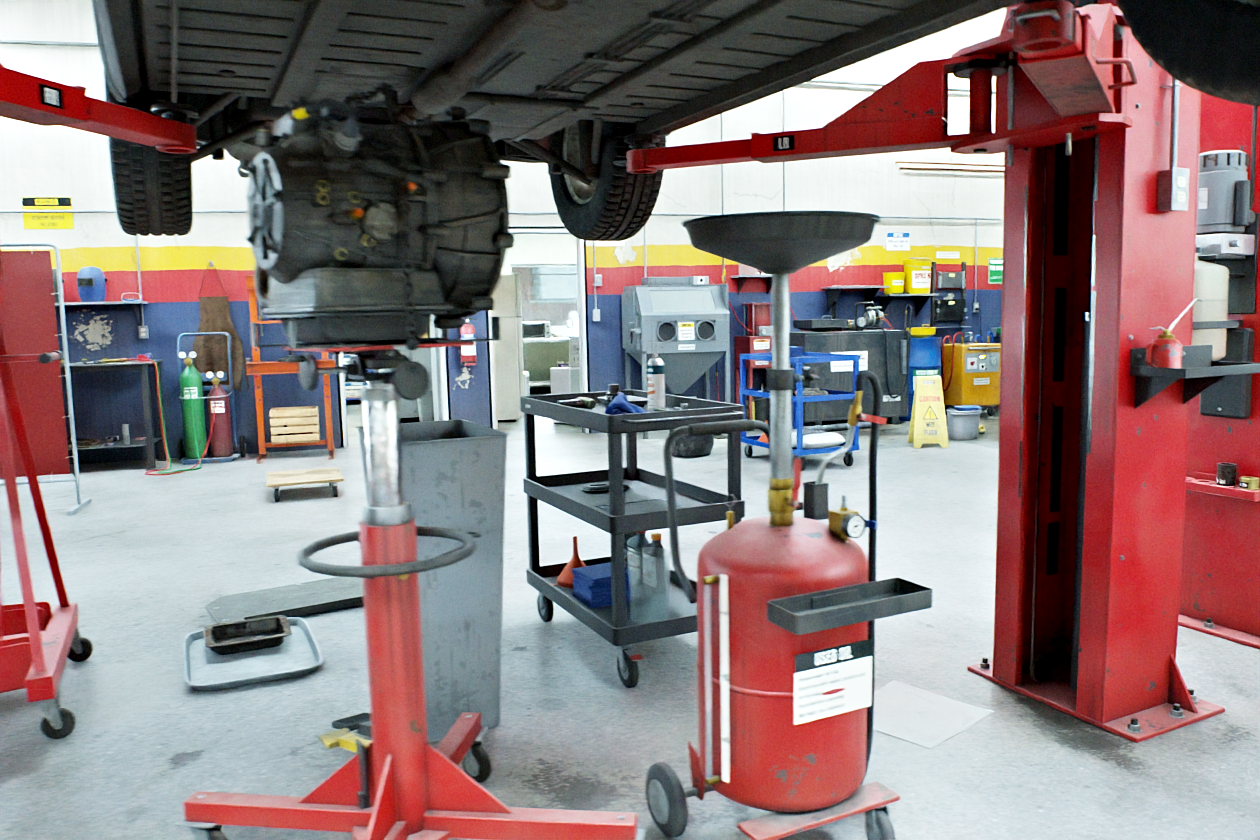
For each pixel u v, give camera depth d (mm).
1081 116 2409
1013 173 2850
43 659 2748
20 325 6077
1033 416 3029
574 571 3526
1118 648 2695
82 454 8371
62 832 2252
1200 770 2438
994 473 6904
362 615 3910
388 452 1902
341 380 8966
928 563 4519
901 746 2633
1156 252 2603
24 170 8000
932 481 6644
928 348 10107
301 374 1834
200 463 8028
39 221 8074
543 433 9824
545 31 2201
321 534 5406
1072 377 3081
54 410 6189
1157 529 2721
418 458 2585
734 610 1991
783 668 1963
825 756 1997
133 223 2917
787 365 2063
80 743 2740
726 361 9373
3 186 7966
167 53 2283
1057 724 2741
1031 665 2983
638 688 3091
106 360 7891
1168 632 2792
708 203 9857
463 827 1984
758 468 7358
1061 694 2914
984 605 3861
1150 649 2762
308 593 4198
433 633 2677
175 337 8498
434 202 1773
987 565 4457
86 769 2577
